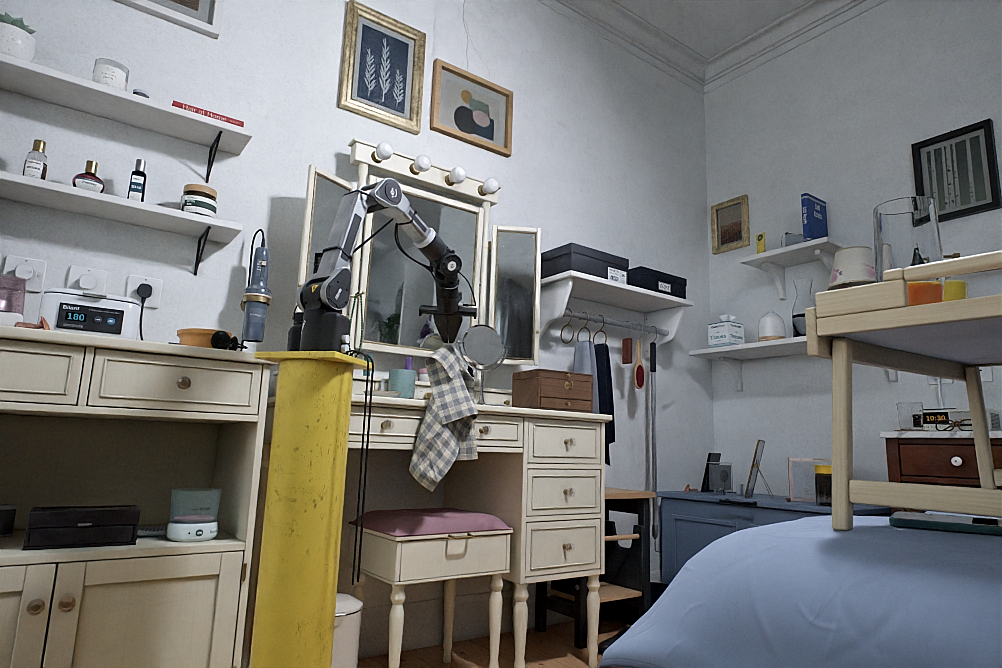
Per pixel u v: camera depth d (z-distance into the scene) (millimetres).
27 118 1589
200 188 1697
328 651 1108
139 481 1606
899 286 644
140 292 1659
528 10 2699
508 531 1759
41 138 1601
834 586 551
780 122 3012
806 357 2753
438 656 1937
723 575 632
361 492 1982
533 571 1775
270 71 1983
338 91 2114
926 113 2487
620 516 2637
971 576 503
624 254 2864
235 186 1873
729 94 3277
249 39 1956
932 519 697
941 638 471
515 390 2056
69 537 1238
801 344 2540
